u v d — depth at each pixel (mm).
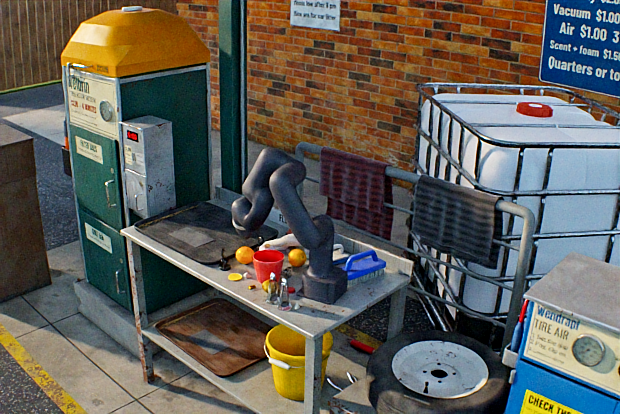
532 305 1563
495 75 4587
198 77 2976
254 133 6611
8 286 3544
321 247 2102
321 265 2126
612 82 3972
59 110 7935
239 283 2250
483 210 2361
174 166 3020
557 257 2889
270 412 2322
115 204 2913
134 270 2694
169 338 2718
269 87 6277
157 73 2794
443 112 3358
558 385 1547
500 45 4487
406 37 5034
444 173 3283
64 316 3439
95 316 3340
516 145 2606
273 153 2063
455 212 2464
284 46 5987
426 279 3608
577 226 2839
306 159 6133
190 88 2960
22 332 3261
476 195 2377
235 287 2223
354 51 5436
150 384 2925
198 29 6796
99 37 2700
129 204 2846
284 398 2402
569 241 2865
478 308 2971
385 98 5350
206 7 6610
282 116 6261
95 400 2786
